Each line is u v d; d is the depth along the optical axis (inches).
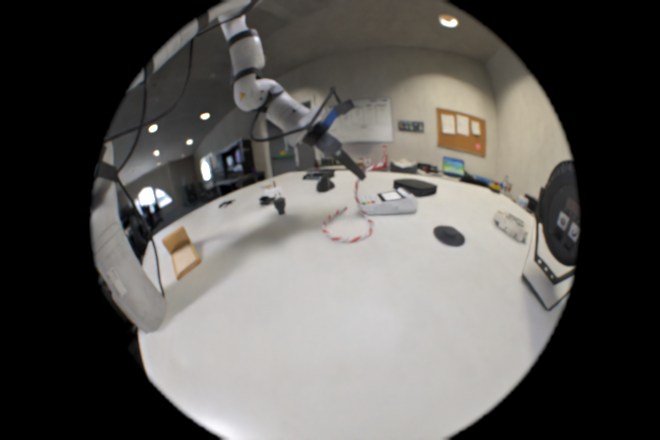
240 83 5.86
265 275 7.64
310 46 41.59
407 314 4.90
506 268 4.65
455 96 40.54
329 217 13.42
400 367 2.86
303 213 15.52
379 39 32.85
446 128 54.18
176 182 179.94
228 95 72.78
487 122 36.60
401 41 29.94
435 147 63.35
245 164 117.18
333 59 55.90
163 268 6.48
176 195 186.02
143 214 83.17
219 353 2.84
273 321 5.02
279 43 32.45
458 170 54.54
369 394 2.11
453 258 7.25
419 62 37.98
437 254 7.92
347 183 26.87
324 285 6.99
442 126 54.86
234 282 6.92
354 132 79.74
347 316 5.30
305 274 7.74
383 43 36.19
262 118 99.53
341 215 14.37
